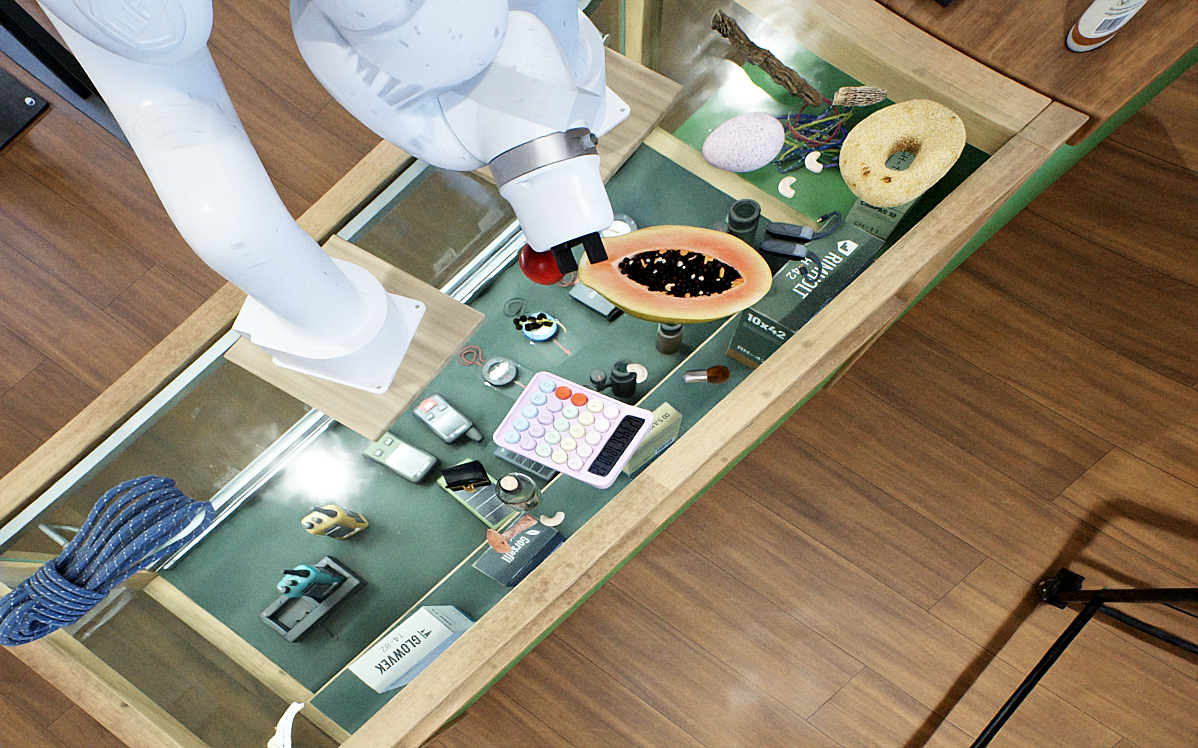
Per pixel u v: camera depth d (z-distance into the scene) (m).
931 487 1.659
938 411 1.677
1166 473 1.620
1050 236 1.700
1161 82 1.372
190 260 1.891
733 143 0.773
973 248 1.487
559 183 0.549
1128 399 1.644
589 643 1.688
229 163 0.558
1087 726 1.575
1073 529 1.622
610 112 0.824
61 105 1.962
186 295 1.882
